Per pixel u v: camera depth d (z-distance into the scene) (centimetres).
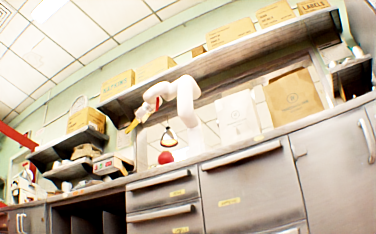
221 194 113.0
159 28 305.3
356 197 83.9
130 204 132.8
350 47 182.0
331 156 96.5
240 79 224.5
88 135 252.7
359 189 84.5
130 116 258.1
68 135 252.9
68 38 307.4
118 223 154.5
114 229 149.4
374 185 81.2
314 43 200.2
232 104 134.9
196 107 243.9
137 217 123.3
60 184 263.6
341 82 166.7
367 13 118.4
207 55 210.0
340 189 89.1
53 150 278.5
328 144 99.1
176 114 250.0
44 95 386.2
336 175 92.3
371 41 135.7
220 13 267.7
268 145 108.5
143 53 298.3
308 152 102.2
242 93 135.0
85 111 257.2
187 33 277.4
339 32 192.1
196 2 289.5
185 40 274.0
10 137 287.9
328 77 183.5
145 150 254.3
